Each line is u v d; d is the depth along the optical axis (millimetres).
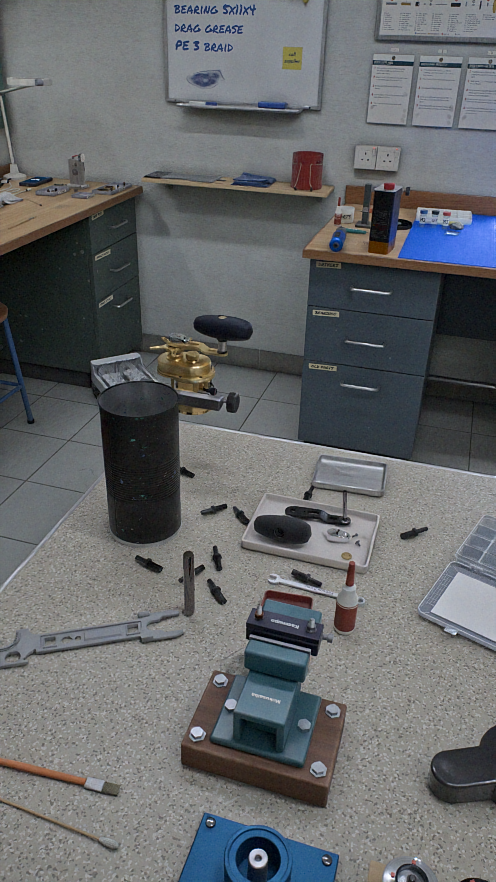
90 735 694
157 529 936
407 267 2183
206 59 2768
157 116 2943
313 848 592
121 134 3025
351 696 742
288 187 2812
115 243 2994
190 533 975
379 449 2551
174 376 1053
